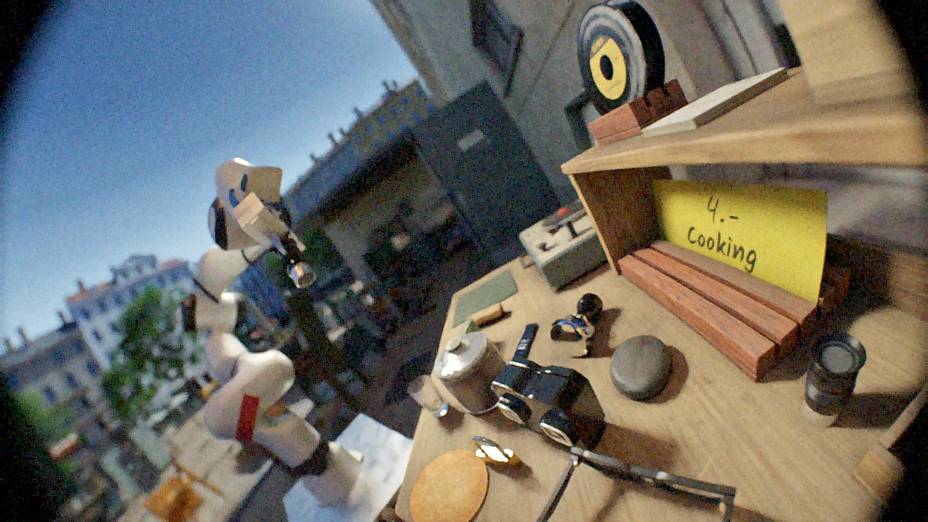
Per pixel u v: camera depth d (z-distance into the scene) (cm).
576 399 20.5
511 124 279.1
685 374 21.8
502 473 25.3
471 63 268.3
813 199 11.6
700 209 28.3
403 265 484.9
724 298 21.8
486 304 72.1
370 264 387.3
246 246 44.0
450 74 477.3
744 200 20.1
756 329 16.9
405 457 51.9
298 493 53.7
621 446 20.3
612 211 42.7
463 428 35.7
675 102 22.7
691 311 24.3
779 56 30.2
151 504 114.6
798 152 5.8
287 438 44.8
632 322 34.1
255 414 41.9
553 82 129.1
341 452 54.0
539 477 22.5
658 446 17.8
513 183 298.0
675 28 44.8
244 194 32.9
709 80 47.8
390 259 458.1
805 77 7.7
